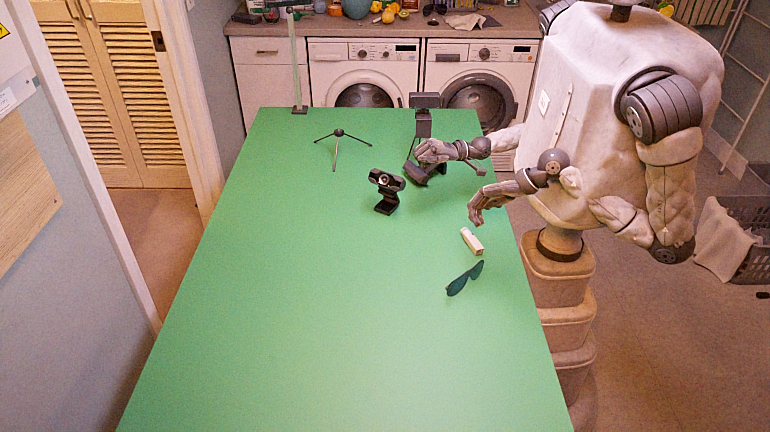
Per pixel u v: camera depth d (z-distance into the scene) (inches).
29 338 45.86
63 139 50.66
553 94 45.76
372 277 51.15
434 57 105.85
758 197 100.12
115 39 95.79
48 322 48.49
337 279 50.87
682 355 82.46
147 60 98.93
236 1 111.19
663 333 85.99
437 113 80.11
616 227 43.03
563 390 63.99
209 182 98.71
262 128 75.59
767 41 115.50
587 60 41.32
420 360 43.33
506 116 112.87
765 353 82.96
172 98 87.54
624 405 75.25
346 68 107.48
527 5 116.15
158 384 41.21
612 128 39.51
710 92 37.82
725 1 117.99
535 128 49.54
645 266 99.00
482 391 41.03
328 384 41.39
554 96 45.53
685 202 38.11
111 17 93.12
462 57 105.89
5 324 42.91
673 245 40.76
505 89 108.75
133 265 63.84
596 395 69.97
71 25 94.62
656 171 37.22
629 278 96.33
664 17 42.22
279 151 70.39
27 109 45.47
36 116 46.66
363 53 104.31
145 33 95.61
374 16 108.34
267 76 108.49
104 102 103.76
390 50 104.86
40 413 47.40
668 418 73.68
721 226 93.53
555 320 57.23
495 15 109.85
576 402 67.70
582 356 60.64
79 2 89.80
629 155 40.43
